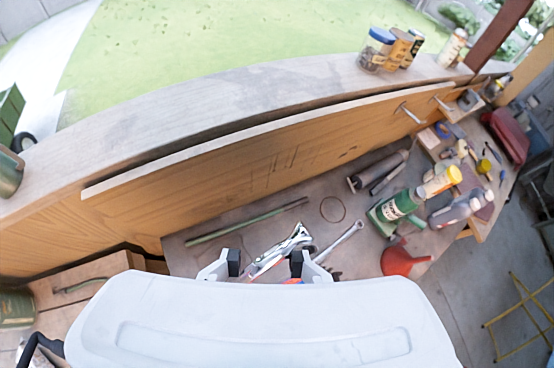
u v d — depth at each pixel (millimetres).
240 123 352
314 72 428
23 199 229
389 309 84
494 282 1282
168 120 329
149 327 74
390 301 89
